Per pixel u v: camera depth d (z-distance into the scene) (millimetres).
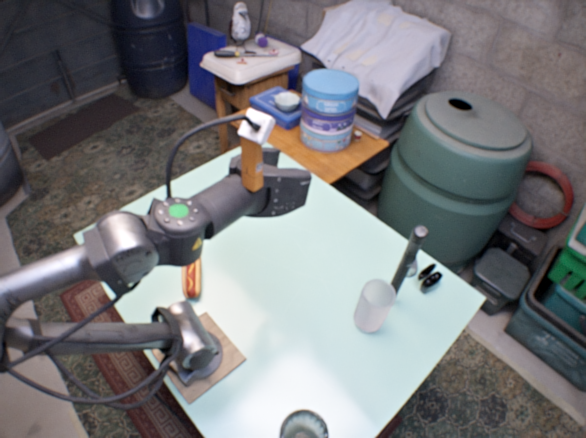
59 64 2680
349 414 643
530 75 1336
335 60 1586
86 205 2089
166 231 417
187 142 2521
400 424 1305
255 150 461
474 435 1259
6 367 364
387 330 763
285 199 563
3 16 2204
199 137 2563
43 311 1598
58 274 365
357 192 1968
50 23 2484
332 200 1031
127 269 395
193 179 1085
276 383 684
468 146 1214
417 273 864
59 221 1997
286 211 580
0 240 1895
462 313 788
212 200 474
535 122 1418
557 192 1483
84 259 377
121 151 2452
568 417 1270
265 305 802
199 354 588
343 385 682
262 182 519
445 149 1237
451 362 1475
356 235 944
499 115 1339
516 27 1279
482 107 1374
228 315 784
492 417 1303
